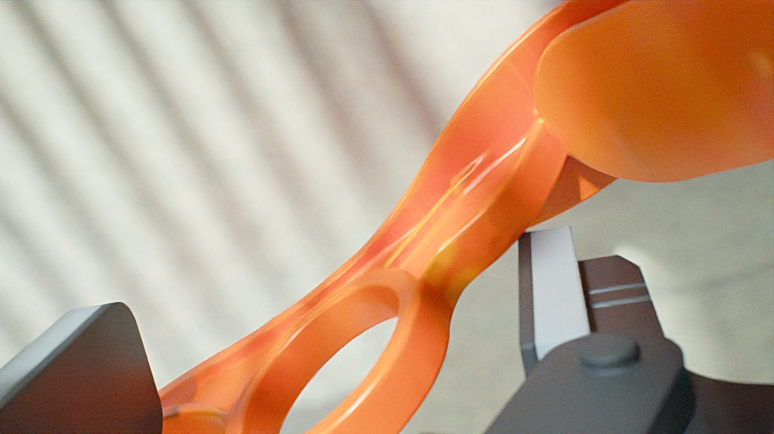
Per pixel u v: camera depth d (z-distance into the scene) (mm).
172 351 160
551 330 92
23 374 112
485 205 117
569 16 124
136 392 133
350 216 146
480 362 159
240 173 144
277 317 137
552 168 124
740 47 104
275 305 155
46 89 139
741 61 105
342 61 135
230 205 147
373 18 131
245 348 139
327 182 144
